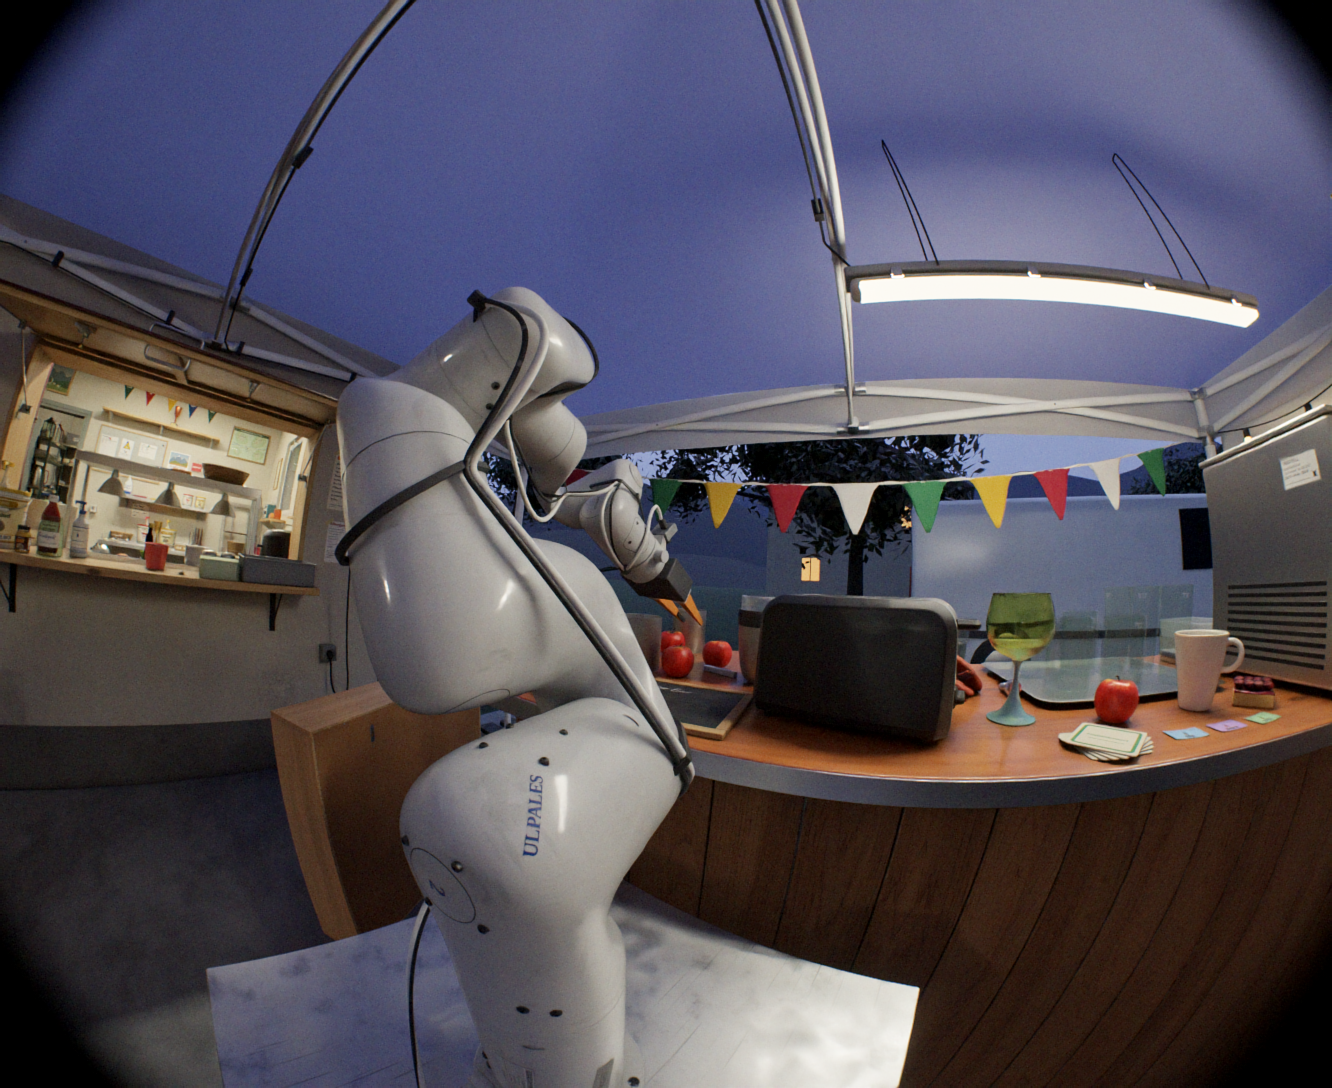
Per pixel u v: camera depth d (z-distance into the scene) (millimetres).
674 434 2081
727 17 539
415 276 1205
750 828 401
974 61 424
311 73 355
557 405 415
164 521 2082
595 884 107
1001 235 843
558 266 1415
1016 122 512
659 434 2118
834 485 1697
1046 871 226
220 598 1003
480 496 169
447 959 191
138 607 649
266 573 1055
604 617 230
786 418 1829
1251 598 219
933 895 284
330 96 277
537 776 124
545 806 114
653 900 330
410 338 1510
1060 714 368
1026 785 241
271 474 3313
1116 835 193
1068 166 530
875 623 432
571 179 1063
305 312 1116
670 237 1231
